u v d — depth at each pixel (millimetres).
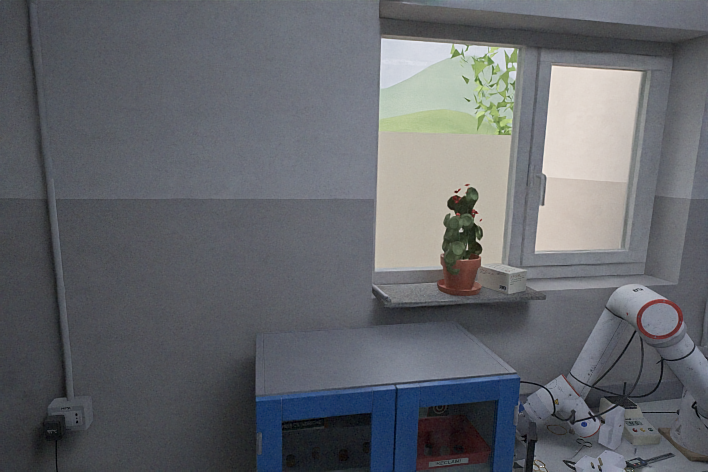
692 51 1614
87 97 1181
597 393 1679
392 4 1318
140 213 1258
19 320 1243
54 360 1280
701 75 1583
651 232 1797
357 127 1339
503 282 1467
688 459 1399
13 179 1179
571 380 1472
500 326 1563
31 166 1183
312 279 1394
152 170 1245
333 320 1432
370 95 1331
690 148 1628
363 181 1372
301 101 1293
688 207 1640
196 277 1321
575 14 1417
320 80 1294
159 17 1182
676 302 1702
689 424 1430
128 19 1169
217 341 1367
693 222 1653
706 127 1591
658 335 1233
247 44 1237
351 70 1307
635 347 1700
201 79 1229
